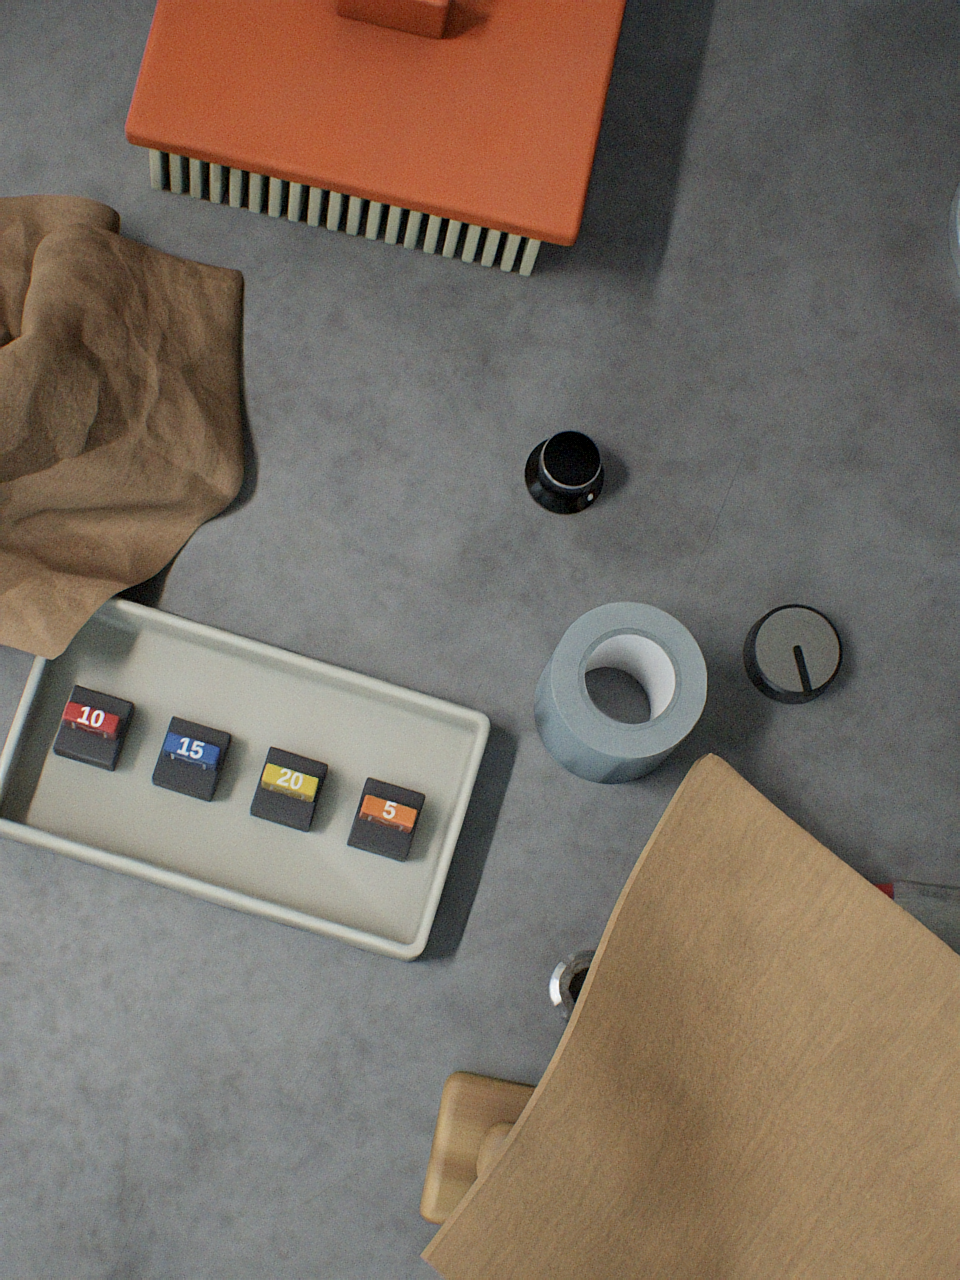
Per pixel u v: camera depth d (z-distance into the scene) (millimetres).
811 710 910
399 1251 848
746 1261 851
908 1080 873
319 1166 852
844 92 970
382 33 885
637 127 956
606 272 941
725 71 966
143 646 883
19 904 861
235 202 924
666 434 928
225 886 866
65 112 930
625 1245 811
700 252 947
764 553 922
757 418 934
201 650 884
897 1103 872
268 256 926
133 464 860
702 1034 843
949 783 909
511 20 892
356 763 882
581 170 882
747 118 962
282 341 919
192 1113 851
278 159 869
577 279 939
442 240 936
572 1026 800
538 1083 867
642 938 833
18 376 814
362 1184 852
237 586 896
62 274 851
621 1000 819
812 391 939
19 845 865
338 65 880
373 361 922
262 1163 850
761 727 906
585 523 916
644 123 957
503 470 918
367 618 899
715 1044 846
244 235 927
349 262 930
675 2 970
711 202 952
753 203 954
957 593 927
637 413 929
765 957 863
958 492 936
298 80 877
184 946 864
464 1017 869
